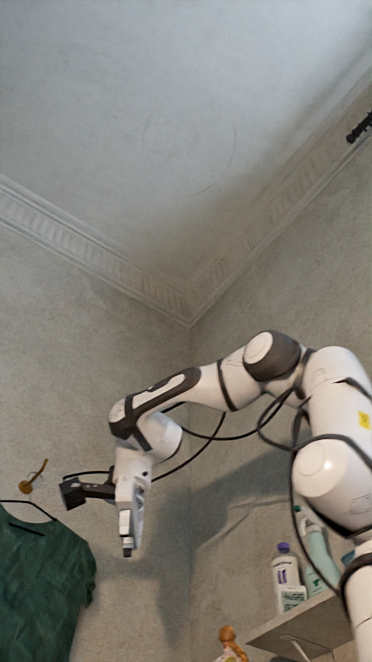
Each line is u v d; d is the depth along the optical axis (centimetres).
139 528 137.5
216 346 275.0
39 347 236.2
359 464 80.7
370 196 224.8
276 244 272.0
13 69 238.2
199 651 186.2
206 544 209.5
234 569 190.4
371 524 83.0
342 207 238.3
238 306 275.1
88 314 268.0
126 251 292.1
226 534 202.5
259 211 276.8
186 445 251.5
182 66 237.2
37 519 187.5
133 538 132.3
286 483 188.6
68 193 273.0
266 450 205.6
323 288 222.6
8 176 267.7
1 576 160.1
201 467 236.4
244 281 282.1
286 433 200.6
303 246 250.1
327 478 79.6
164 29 228.6
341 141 253.0
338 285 215.3
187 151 259.9
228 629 129.2
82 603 178.6
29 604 159.8
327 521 87.0
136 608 188.4
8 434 201.2
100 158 262.1
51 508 193.0
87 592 173.9
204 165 264.0
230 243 287.9
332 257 227.3
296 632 139.2
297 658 148.6
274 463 198.5
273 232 275.3
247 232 283.0
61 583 168.8
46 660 152.0
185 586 205.1
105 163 263.6
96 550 193.1
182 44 232.0
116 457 141.7
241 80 240.6
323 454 81.2
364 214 222.6
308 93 243.8
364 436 87.1
